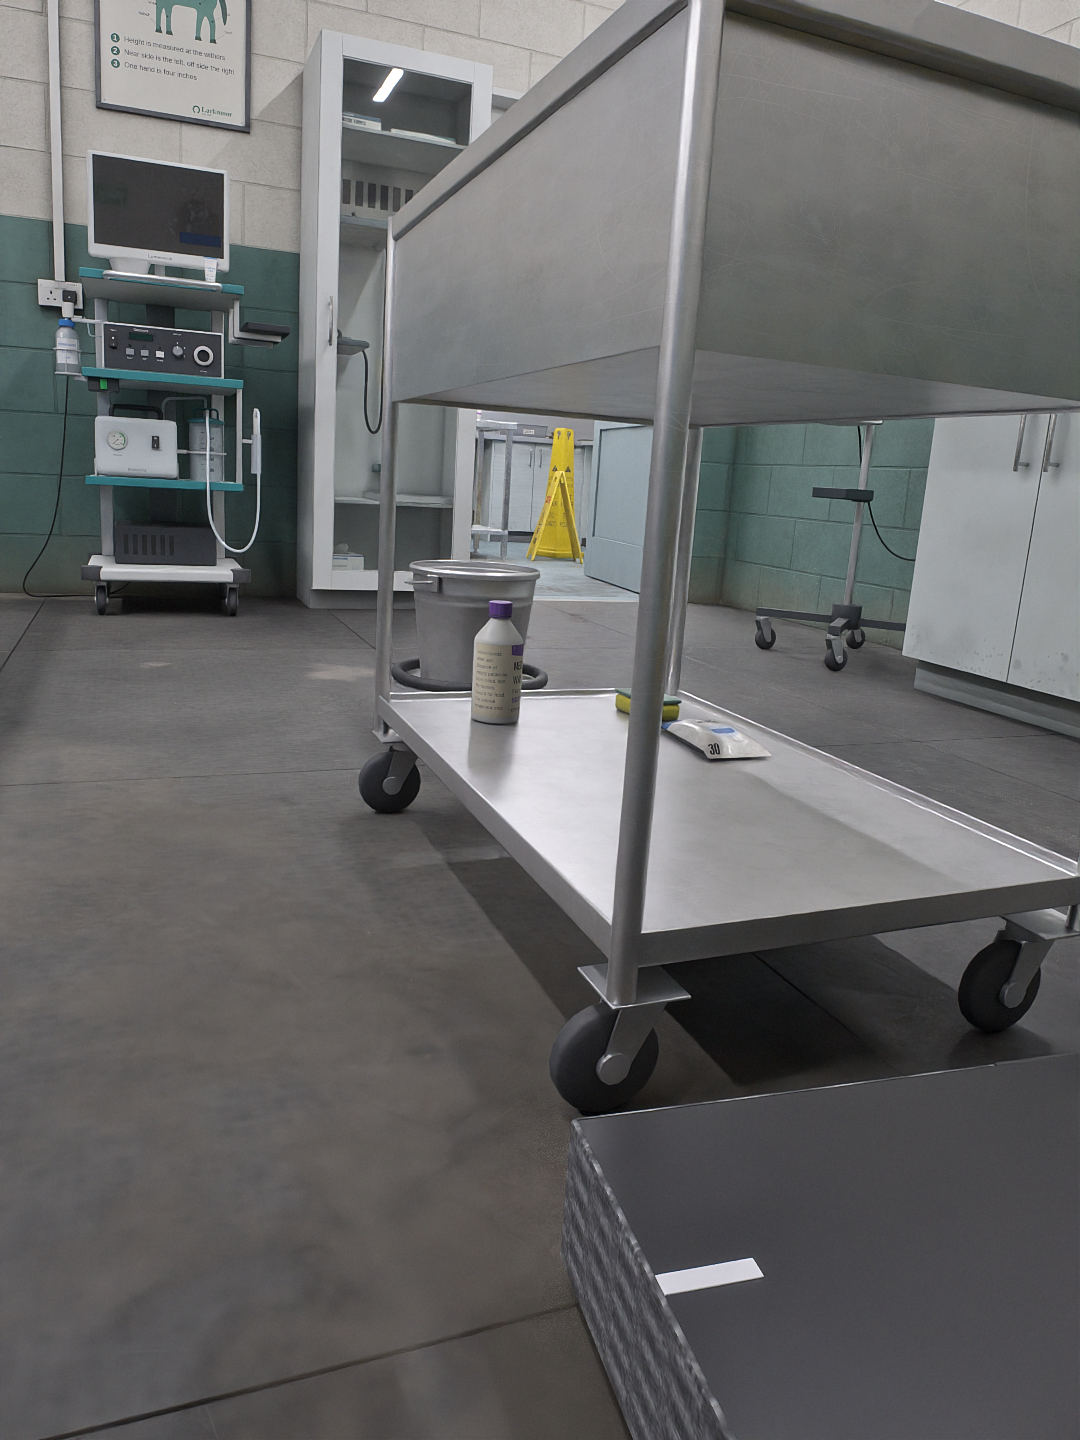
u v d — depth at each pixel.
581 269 0.838
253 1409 0.567
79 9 3.399
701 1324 0.489
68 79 3.437
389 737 1.570
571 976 1.105
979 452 2.638
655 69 0.710
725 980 1.117
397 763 1.570
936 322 0.791
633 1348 0.536
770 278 0.728
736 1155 0.619
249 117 3.664
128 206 3.387
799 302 0.742
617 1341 0.560
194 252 3.496
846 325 0.761
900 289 0.772
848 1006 1.076
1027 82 0.749
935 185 0.761
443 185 1.179
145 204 3.404
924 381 0.876
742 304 0.725
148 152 3.582
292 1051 0.927
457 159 1.126
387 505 1.507
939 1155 0.629
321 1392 0.581
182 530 3.489
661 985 0.840
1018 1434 0.437
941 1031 1.035
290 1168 0.771
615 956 0.796
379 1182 0.762
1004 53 0.731
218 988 1.029
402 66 3.446
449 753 1.318
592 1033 0.836
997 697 2.688
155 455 3.355
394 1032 0.971
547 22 3.985
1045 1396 0.457
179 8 3.505
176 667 2.602
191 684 2.416
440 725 1.462
